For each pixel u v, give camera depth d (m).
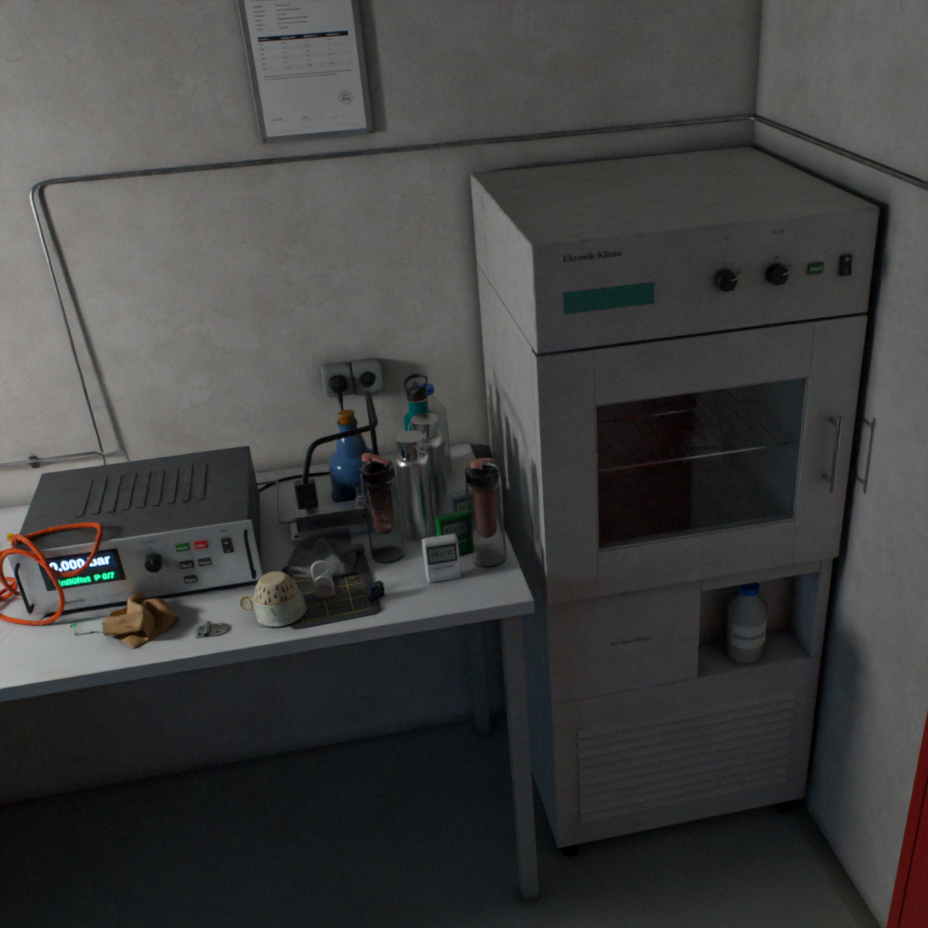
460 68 2.278
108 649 2.024
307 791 2.957
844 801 2.572
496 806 2.873
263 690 2.972
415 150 2.327
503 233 2.087
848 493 2.304
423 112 2.306
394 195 2.380
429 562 2.139
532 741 2.800
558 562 2.199
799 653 2.531
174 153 2.239
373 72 2.245
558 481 2.102
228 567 2.155
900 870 1.407
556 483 2.104
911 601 2.112
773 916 2.523
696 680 2.473
